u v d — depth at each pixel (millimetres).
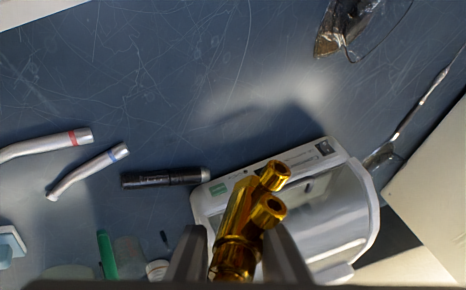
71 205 369
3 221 354
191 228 105
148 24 221
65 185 322
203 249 95
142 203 414
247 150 387
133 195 392
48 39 209
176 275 72
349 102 370
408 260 707
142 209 426
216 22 235
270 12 242
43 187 328
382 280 695
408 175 557
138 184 347
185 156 359
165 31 229
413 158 534
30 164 296
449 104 449
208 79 278
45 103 247
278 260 76
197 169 369
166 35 232
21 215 355
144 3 208
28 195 331
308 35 272
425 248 713
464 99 422
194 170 367
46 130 269
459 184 471
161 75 259
